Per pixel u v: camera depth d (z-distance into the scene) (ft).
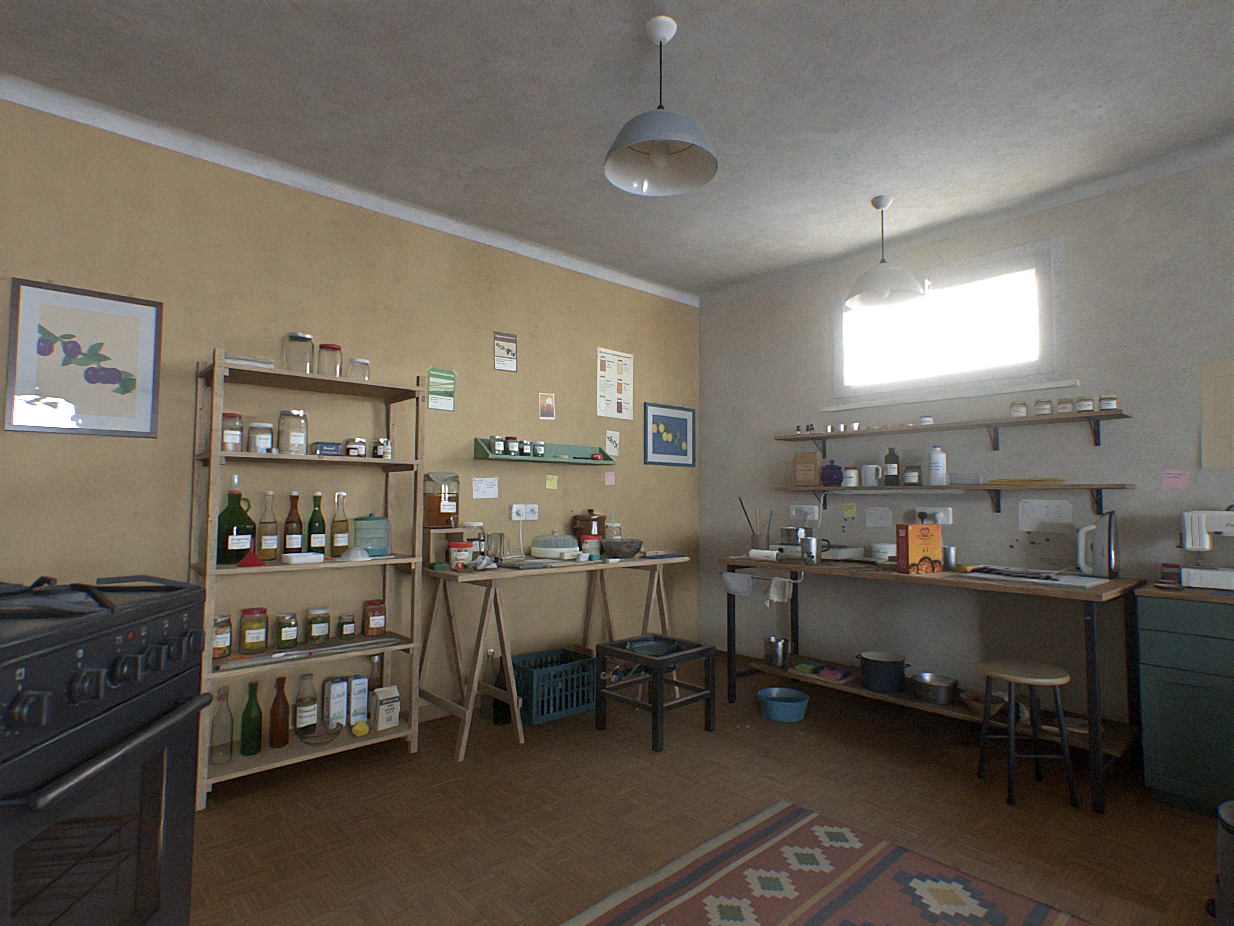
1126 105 7.783
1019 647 10.097
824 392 12.762
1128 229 9.306
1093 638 7.584
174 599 3.500
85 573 7.743
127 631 3.115
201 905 5.719
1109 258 9.456
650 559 11.278
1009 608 10.220
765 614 13.565
